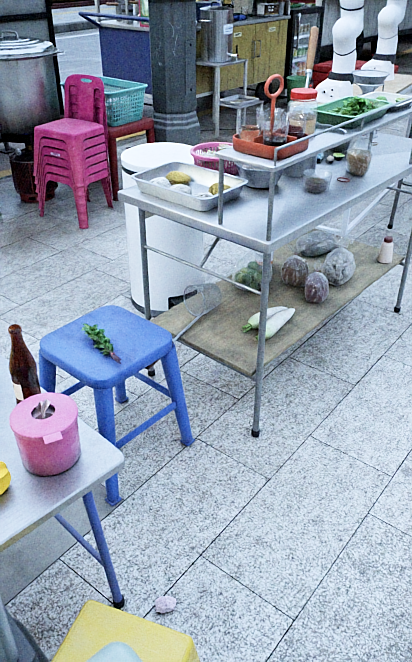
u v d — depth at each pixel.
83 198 3.407
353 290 2.319
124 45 5.255
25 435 1.116
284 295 2.286
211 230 1.664
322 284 2.175
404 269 2.572
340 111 1.816
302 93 1.594
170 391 1.850
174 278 2.581
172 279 2.581
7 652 0.461
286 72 6.275
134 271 2.634
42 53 3.363
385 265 2.500
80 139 3.281
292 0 5.762
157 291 2.614
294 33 6.083
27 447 1.138
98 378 1.579
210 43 4.840
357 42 7.865
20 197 3.906
